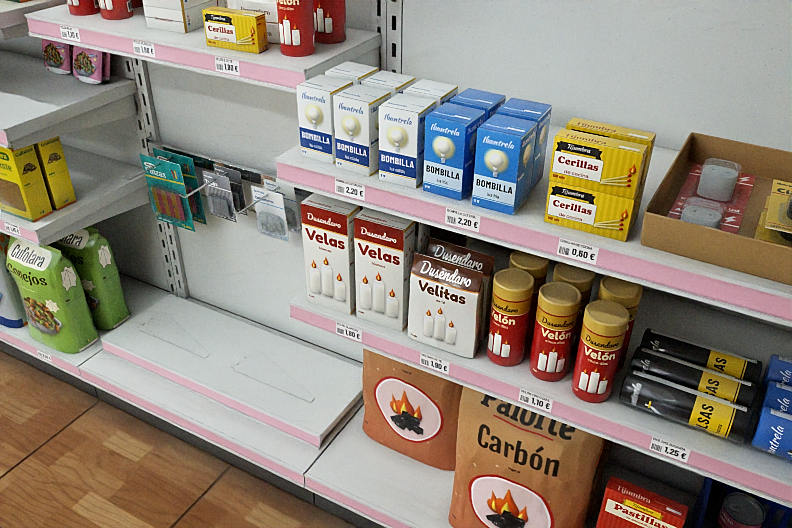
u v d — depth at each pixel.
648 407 1.028
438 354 1.150
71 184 1.666
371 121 1.020
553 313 1.029
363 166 1.058
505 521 1.300
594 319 0.990
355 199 1.075
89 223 1.726
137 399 1.726
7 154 1.522
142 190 1.849
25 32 1.448
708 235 0.853
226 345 1.821
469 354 1.137
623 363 1.122
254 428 1.628
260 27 1.191
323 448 1.580
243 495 1.640
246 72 1.202
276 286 1.842
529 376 1.110
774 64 1.034
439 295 1.103
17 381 1.949
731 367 1.068
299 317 1.275
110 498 1.628
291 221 1.634
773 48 1.025
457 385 1.403
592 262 0.928
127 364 1.805
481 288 1.082
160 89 1.701
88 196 1.717
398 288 1.153
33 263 1.722
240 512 1.601
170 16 1.298
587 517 1.422
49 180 1.612
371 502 1.460
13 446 1.754
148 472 1.693
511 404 1.198
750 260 0.843
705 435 1.011
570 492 1.203
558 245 0.942
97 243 1.793
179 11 1.283
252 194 1.720
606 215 0.907
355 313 1.240
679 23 1.069
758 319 1.233
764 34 1.022
